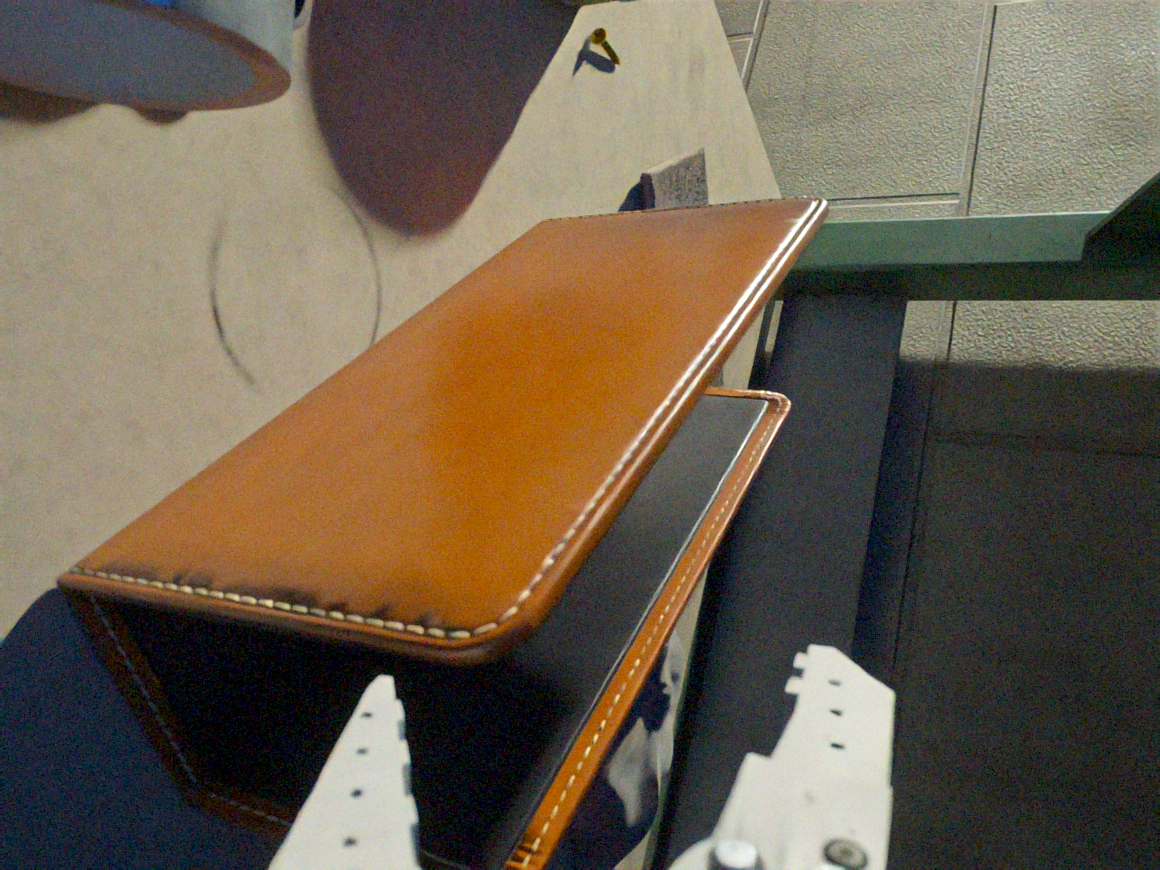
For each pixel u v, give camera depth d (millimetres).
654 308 268
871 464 628
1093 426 602
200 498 227
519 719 250
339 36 283
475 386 249
